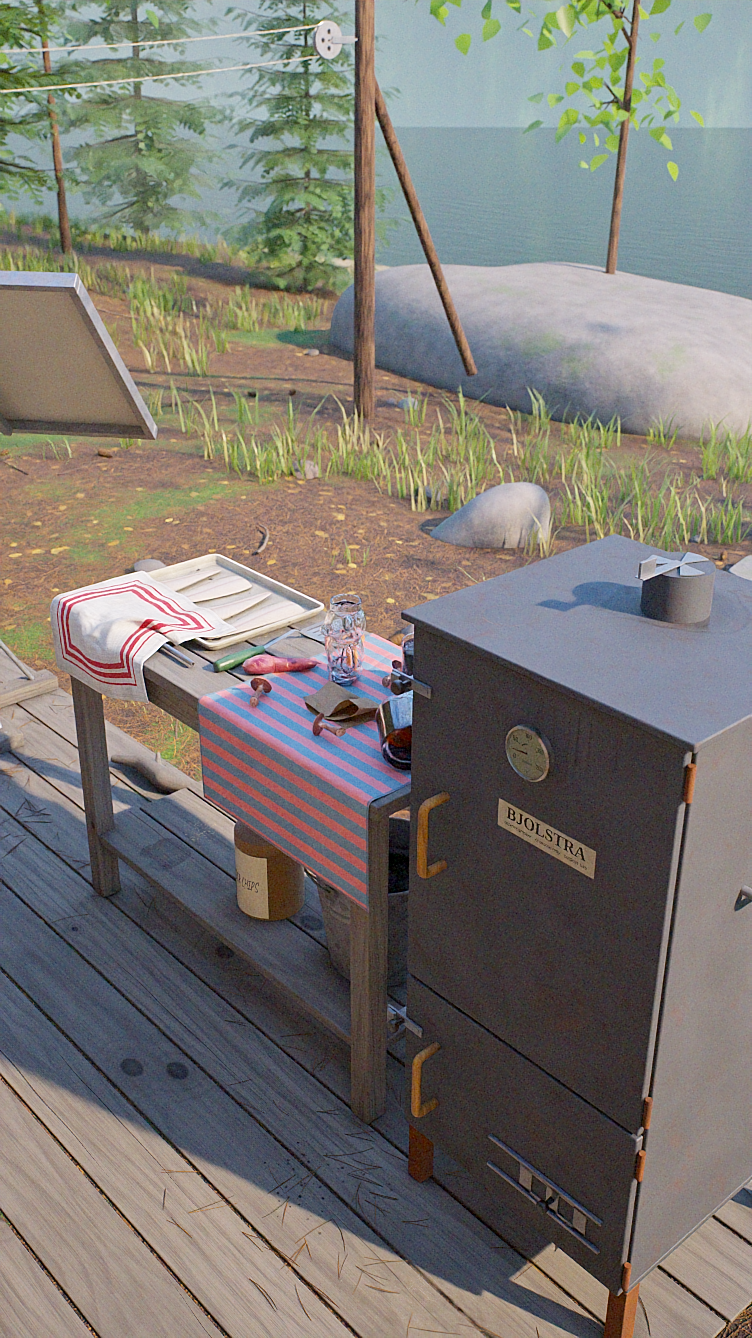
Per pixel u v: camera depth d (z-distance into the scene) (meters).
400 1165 2.175
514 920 1.731
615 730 1.493
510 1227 2.066
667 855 1.489
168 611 2.536
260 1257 2.012
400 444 5.933
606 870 1.571
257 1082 2.341
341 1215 2.083
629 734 1.478
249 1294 1.954
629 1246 1.775
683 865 1.499
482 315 7.446
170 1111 2.277
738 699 1.494
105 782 2.717
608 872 1.569
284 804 2.120
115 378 3.129
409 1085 2.046
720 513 4.968
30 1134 2.229
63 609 2.539
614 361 6.916
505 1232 2.058
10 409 3.392
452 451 6.194
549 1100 1.787
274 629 2.479
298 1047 2.422
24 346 3.086
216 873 2.635
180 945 2.684
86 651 2.484
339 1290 1.961
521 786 1.642
